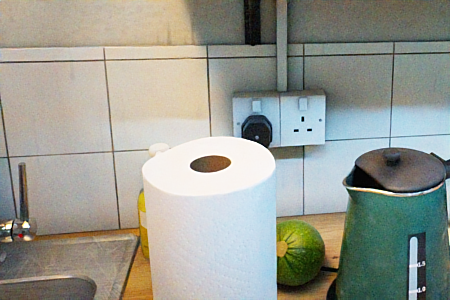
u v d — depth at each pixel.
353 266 0.742
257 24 0.940
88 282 0.860
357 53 0.984
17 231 0.866
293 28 0.959
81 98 0.913
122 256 0.911
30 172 0.927
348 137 1.021
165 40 0.923
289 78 0.972
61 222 0.958
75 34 0.894
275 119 0.954
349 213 0.744
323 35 0.973
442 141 1.061
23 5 0.868
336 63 0.981
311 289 0.857
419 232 0.717
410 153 0.786
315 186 1.033
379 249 0.719
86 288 0.865
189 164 0.610
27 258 0.898
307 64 0.972
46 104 0.904
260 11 0.941
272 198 0.609
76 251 0.919
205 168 0.633
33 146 0.917
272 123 0.955
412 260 0.719
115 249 0.927
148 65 0.920
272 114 0.951
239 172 0.596
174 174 0.587
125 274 0.868
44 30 0.883
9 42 0.878
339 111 1.005
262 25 0.948
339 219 1.038
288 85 0.975
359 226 0.729
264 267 0.611
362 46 0.983
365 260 0.729
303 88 0.981
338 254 0.940
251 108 0.941
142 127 0.944
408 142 1.048
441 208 0.738
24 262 0.888
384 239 0.715
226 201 0.560
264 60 0.955
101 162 0.945
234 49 0.941
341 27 0.975
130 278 0.866
